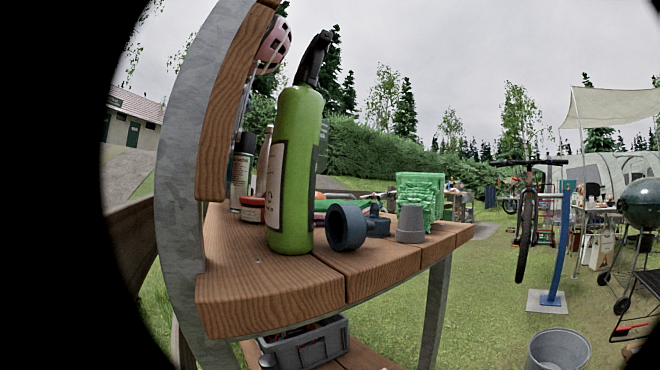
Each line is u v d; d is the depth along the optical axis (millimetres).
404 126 18669
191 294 68
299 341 360
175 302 53
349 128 8367
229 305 69
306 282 121
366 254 205
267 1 88
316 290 122
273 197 168
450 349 731
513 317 933
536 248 2389
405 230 267
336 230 228
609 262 1133
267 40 397
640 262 888
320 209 345
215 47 89
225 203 386
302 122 181
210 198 74
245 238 183
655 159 2358
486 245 2804
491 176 11414
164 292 438
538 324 781
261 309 86
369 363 439
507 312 1008
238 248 149
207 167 73
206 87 90
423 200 345
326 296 128
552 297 980
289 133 174
